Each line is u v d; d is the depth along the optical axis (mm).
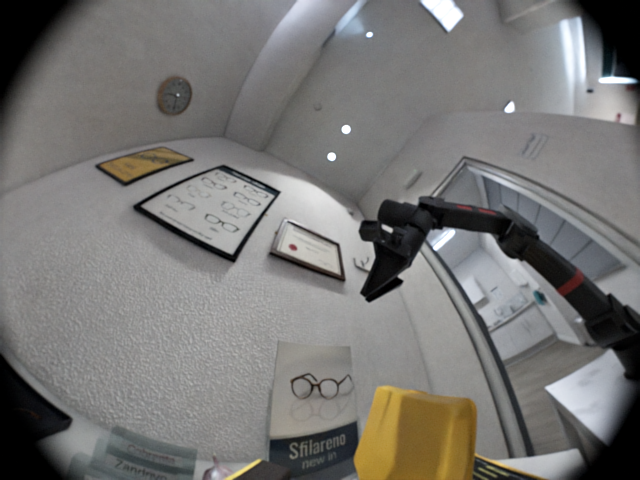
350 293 601
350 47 667
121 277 124
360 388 286
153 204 279
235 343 240
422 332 599
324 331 398
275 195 814
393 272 163
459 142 696
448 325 487
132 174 237
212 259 348
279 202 815
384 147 1591
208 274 312
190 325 201
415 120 1257
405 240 198
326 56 774
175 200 357
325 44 620
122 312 94
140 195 253
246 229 505
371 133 1475
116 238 142
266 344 281
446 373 347
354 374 320
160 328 147
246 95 913
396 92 1035
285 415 126
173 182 400
